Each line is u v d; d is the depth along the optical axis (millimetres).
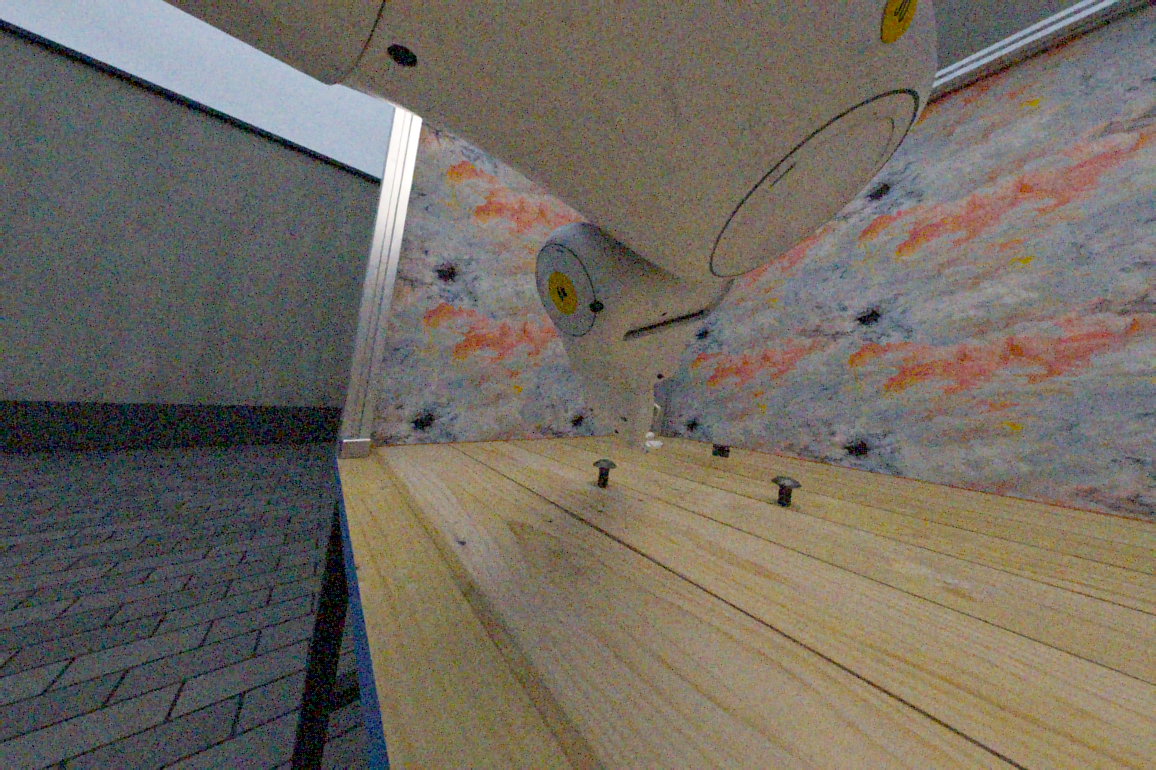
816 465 679
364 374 496
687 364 1001
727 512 344
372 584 180
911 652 159
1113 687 147
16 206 1951
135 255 2237
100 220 2141
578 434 831
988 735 120
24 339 1986
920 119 657
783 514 351
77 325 2103
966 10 761
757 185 79
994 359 543
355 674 512
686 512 334
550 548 236
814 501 410
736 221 90
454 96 53
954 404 571
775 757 107
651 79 52
